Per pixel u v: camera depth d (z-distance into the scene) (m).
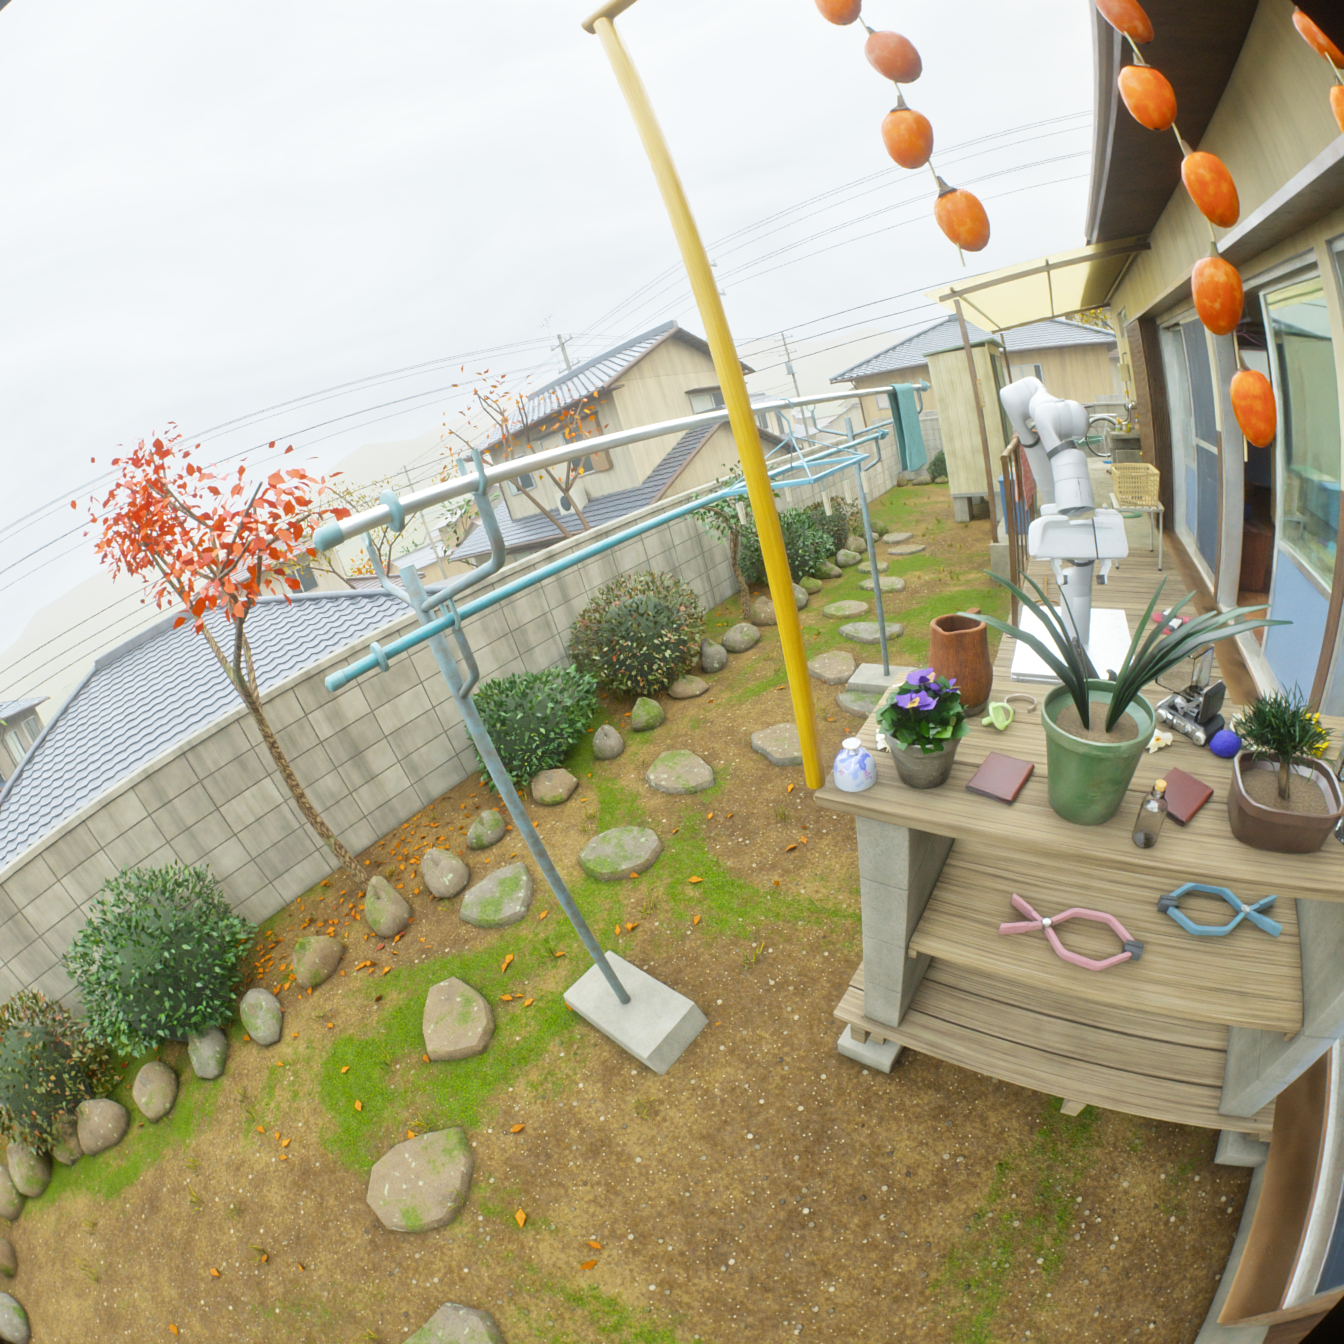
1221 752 0.524
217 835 2.434
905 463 2.070
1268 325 0.834
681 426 0.984
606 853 2.493
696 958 1.844
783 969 1.686
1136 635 0.478
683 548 5.178
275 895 2.693
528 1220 1.015
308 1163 1.178
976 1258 0.611
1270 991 0.403
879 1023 1.090
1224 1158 0.411
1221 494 1.783
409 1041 1.719
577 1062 1.538
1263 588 1.922
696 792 2.811
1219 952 0.539
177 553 1.514
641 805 2.845
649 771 3.064
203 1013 1.741
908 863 0.808
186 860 2.279
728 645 4.355
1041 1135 0.831
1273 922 0.482
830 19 0.256
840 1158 1.021
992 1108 0.973
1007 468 2.171
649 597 3.963
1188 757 0.567
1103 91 0.569
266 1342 0.441
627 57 0.400
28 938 1.413
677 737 3.394
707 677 4.077
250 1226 0.871
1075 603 1.135
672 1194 1.046
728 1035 1.508
